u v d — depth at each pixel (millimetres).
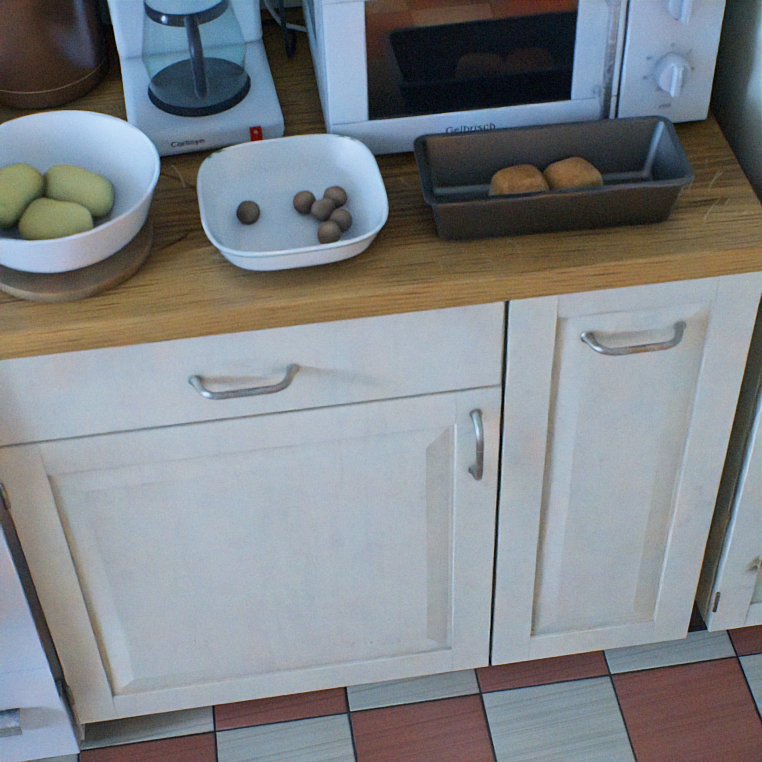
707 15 1590
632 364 1689
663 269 1552
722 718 2146
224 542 1806
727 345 1689
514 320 1606
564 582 1980
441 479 1789
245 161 1611
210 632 1936
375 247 1561
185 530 1778
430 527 1850
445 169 1607
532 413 1721
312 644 1992
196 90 1605
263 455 1707
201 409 1630
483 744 2122
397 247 1560
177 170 1665
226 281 1526
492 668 2214
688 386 1738
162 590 1855
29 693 1925
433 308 1540
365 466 1745
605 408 1737
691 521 1923
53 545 1757
